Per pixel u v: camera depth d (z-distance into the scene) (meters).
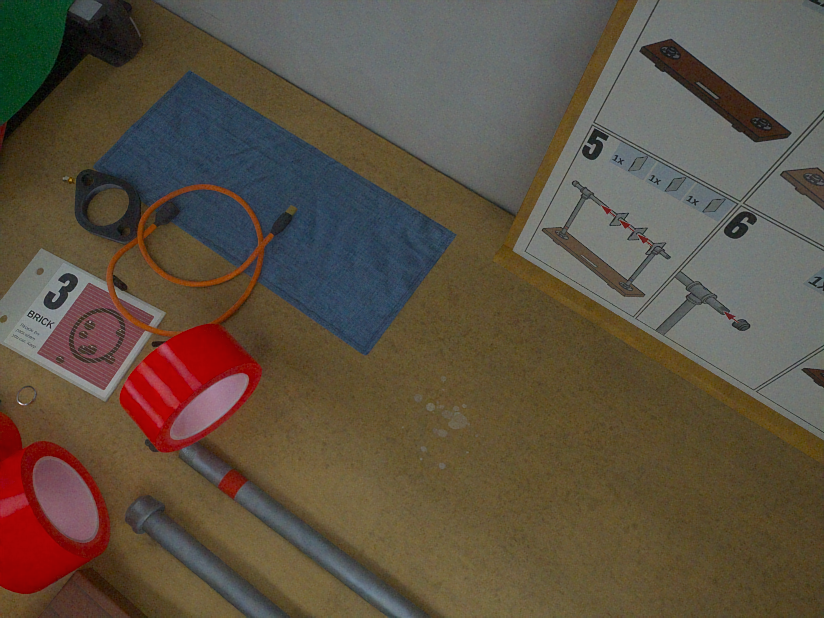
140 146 0.653
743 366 0.412
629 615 0.496
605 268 0.424
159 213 0.610
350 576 0.490
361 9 0.501
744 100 0.298
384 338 0.579
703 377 0.428
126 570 0.512
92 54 0.690
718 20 0.281
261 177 0.638
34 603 0.504
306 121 0.663
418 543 0.516
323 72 0.627
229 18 0.655
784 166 0.308
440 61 0.494
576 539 0.516
